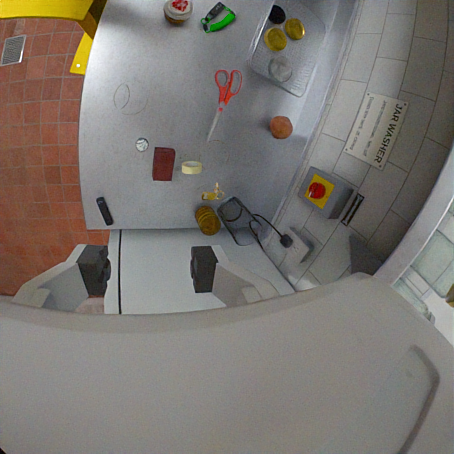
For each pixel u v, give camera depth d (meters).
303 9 0.270
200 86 0.355
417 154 0.243
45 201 0.907
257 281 0.064
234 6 0.236
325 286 0.055
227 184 0.572
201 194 0.550
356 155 0.383
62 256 1.217
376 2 0.159
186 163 0.451
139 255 0.465
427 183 0.231
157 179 0.406
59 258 1.207
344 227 0.429
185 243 0.576
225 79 0.366
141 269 0.429
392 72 0.238
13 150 0.567
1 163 0.534
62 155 0.832
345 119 0.396
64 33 0.362
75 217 1.122
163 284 0.417
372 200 0.357
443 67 0.114
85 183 0.358
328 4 0.259
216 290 0.077
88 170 0.346
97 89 0.251
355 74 0.332
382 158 0.321
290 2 0.249
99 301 1.687
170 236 0.580
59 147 0.790
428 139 0.212
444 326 0.164
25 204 0.803
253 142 0.517
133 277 0.399
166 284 0.420
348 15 0.253
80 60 0.541
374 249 0.352
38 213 0.908
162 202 0.504
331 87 0.408
